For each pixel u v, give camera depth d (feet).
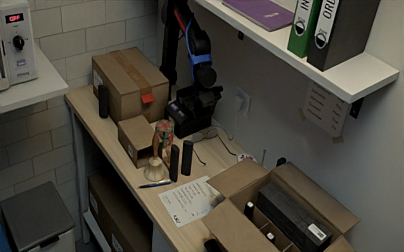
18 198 5.912
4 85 4.266
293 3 4.153
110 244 6.493
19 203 5.845
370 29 3.493
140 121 5.119
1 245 5.294
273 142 4.920
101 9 5.686
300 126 4.498
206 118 5.477
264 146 5.073
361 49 3.552
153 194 4.567
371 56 3.566
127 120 5.105
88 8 5.554
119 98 5.085
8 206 5.783
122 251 5.902
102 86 5.317
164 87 5.380
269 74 4.687
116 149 5.068
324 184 4.424
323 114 4.191
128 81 5.258
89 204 7.016
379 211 3.937
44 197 5.981
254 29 3.723
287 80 4.484
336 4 2.983
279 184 4.287
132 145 4.782
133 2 5.965
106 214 6.294
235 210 3.848
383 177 3.808
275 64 4.571
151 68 5.572
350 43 3.350
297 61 3.365
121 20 5.974
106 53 5.747
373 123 3.751
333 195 4.359
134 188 4.603
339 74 3.245
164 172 4.809
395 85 3.488
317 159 4.416
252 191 4.252
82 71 5.945
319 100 4.187
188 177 4.835
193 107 4.881
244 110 5.169
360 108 3.823
